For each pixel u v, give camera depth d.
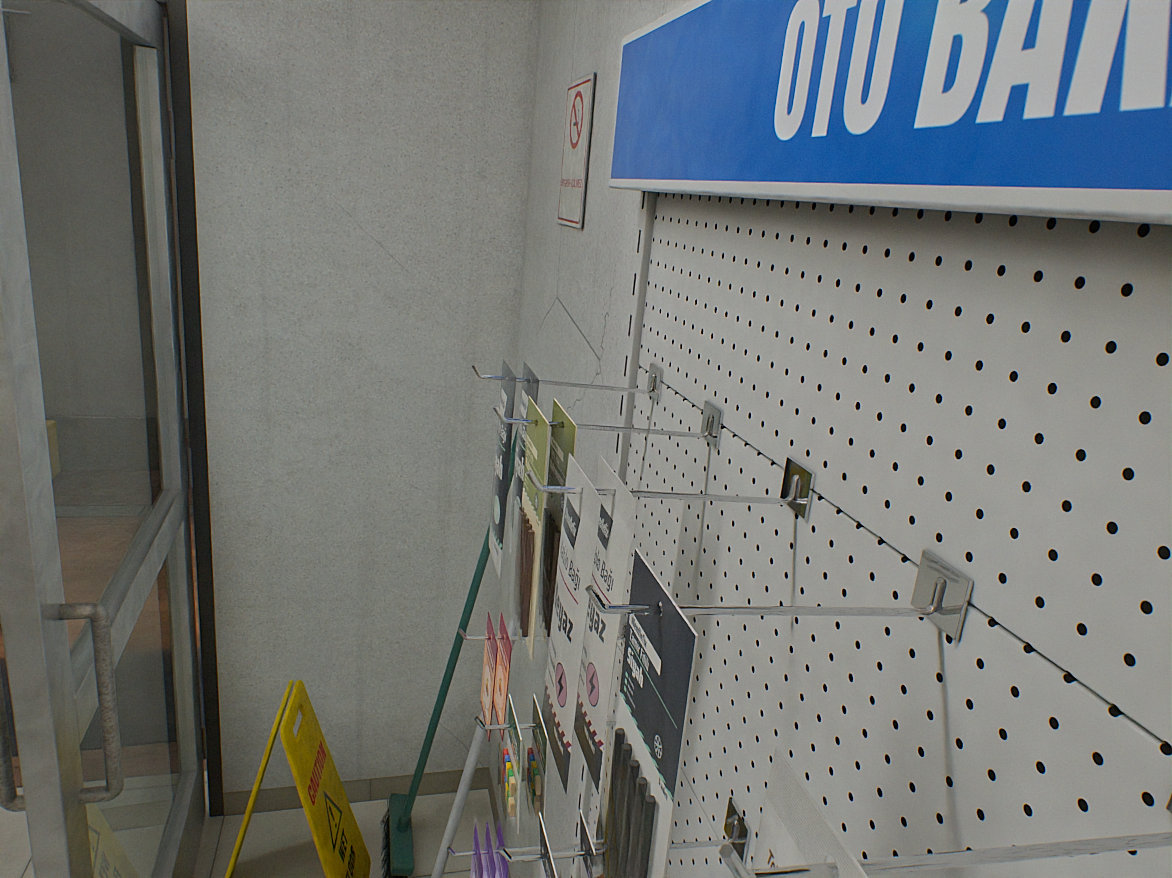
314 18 1.758
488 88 1.888
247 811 1.769
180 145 1.766
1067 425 0.374
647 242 0.935
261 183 1.828
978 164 0.362
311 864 2.153
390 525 2.149
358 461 2.076
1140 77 0.286
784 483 0.622
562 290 1.601
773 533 0.644
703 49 0.666
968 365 0.437
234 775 2.254
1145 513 0.336
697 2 0.682
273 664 2.184
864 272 0.530
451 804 2.407
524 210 1.992
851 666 0.538
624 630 1.001
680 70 0.716
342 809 2.027
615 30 1.271
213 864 2.124
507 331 2.072
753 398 0.681
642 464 0.956
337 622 2.194
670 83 0.740
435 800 2.416
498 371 2.098
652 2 1.103
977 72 0.363
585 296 1.428
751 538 0.681
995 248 0.419
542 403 1.772
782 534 0.630
